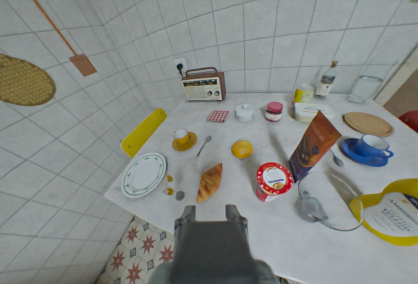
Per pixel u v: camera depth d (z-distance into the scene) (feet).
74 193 1.975
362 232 0.628
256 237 0.758
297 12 1.338
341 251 0.597
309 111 1.368
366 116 1.268
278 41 1.642
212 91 2.165
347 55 1.464
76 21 1.737
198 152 1.441
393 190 0.483
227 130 1.647
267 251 0.689
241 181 1.090
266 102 1.976
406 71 1.300
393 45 1.209
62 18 1.567
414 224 0.424
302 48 1.603
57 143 1.730
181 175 1.266
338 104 1.584
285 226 0.765
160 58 2.404
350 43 1.363
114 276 2.296
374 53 1.335
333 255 0.595
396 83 1.430
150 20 1.891
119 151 2.850
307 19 1.354
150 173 1.341
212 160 1.333
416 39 1.092
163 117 2.512
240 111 1.647
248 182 1.068
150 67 2.634
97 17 2.013
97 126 2.323
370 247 0.571
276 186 0.667
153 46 2.242
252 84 2.283
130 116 3.077
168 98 3.216
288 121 1.537
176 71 2.544
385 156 0.827
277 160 1.163
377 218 0.565
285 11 1.369
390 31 1.139
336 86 1.795
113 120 2.646
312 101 1.759
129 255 2.576
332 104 1.611
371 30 1.200
